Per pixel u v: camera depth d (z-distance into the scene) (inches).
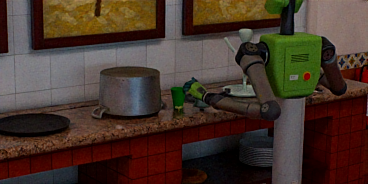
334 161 186.38
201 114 158.21
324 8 200.49
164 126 152.08
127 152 150.49
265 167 183.08
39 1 156.11
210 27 182.84
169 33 178.20
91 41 164.81
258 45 149.90
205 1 181.44
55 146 138.67
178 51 180.66
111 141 147.85
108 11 166.69
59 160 141.97
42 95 162.19
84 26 163.96
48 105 163.45
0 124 148.16
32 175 164.34
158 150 154.81
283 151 154.36
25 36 157.46
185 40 181.25
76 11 162.20
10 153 133.76
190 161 186.84
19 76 158.34
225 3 185.04
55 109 160.77
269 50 149.70
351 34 208.33
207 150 191.49
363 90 184.77
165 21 176.93
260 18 192.41
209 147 191.69
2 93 156.85
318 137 187.78
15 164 136.91
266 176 176.74
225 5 185.16
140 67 161.90
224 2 184.81
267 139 188.86
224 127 163.88
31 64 159.40
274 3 150.60
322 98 176.94
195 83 154.65
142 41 174.28
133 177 152.45
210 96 151.88
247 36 174.23
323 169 187.73
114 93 152.69
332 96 178.78
